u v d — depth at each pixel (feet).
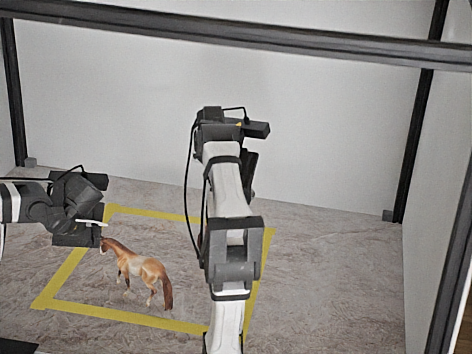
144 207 6.934
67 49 6.905
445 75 5.329
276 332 5.396
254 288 5.866
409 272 5.741
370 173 6.864
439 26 6.013
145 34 3.137
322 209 7.105
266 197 7.220
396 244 6.609
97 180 4.859
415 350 4.799
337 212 7.070
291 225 6.794
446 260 3.429
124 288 5.771
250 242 3.754
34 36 6.914
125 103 7.048
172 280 5.900
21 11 3.218
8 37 6.865
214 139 4.186
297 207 7.110
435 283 4.310
